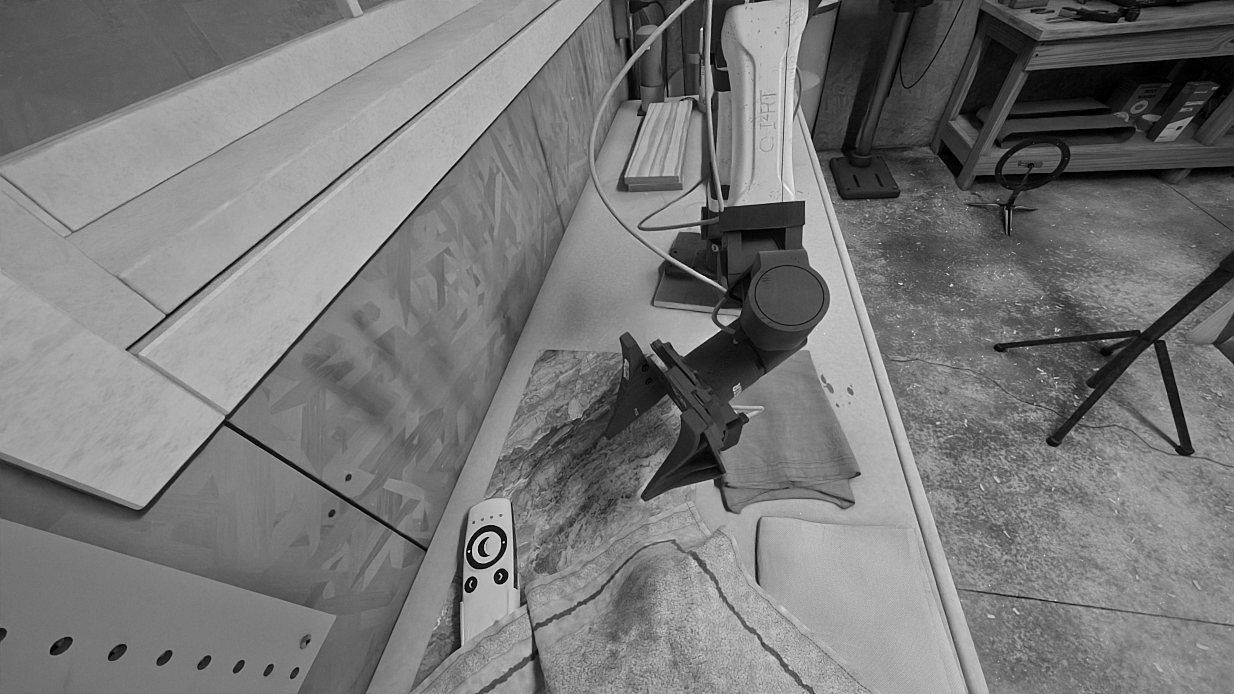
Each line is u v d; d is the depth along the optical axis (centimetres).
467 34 54.5
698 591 34.3
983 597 110.5
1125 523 117.9
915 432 143.1
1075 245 194.2
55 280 20.1
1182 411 124.2
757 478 48.0
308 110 39.3
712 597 34.7
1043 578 111.7
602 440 54.6
